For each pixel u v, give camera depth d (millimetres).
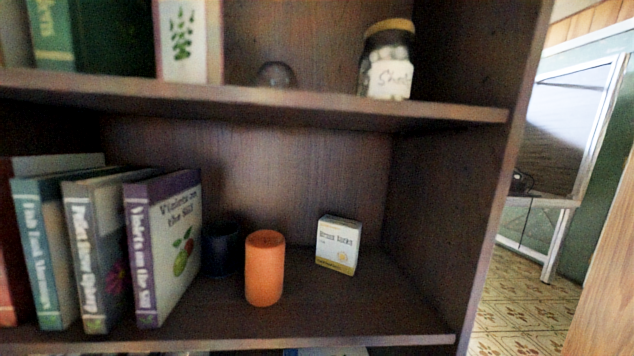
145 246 255
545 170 1665
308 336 281
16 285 265
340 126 415
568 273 1679
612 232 821
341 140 488
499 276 1661
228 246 372
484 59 275
